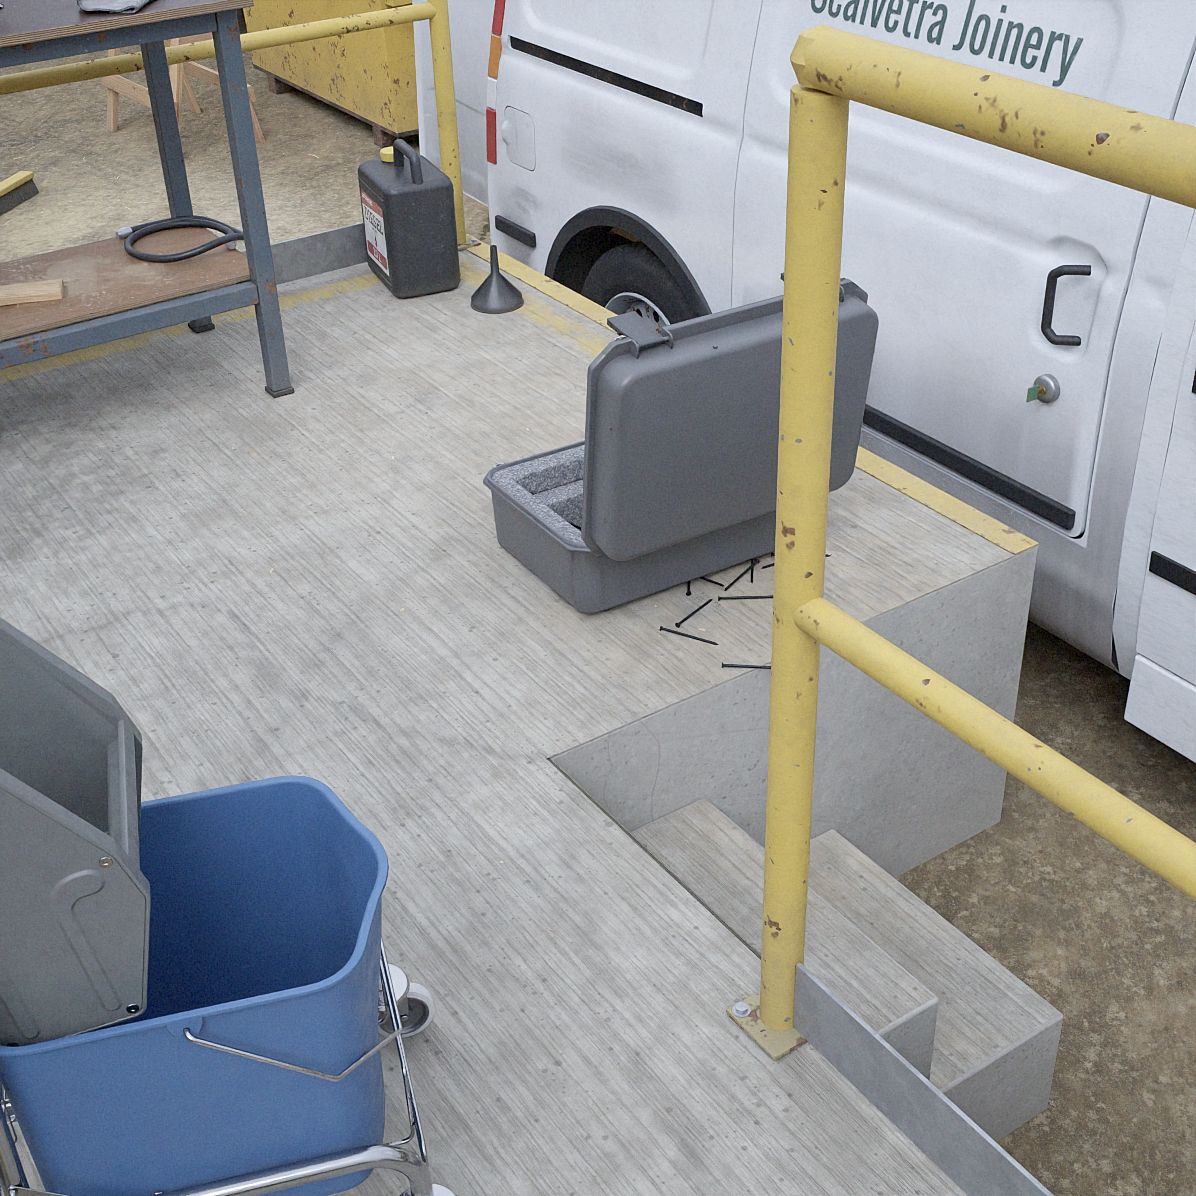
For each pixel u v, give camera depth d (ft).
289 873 5.540
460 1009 6.256
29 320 10.090
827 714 8.653
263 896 5.559
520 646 8.369
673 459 7.821
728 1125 5.751
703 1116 5.788
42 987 4.436
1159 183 3.363
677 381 7.534
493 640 8.424
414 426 10.586
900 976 7.242
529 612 8.641
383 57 21.638
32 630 8.639
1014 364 9.684
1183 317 8.605
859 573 8.875
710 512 8.185
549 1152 5.676
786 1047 6.000
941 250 9.927
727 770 8.377
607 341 11.665
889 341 10.561
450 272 12.467
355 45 22.228
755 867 7.879
